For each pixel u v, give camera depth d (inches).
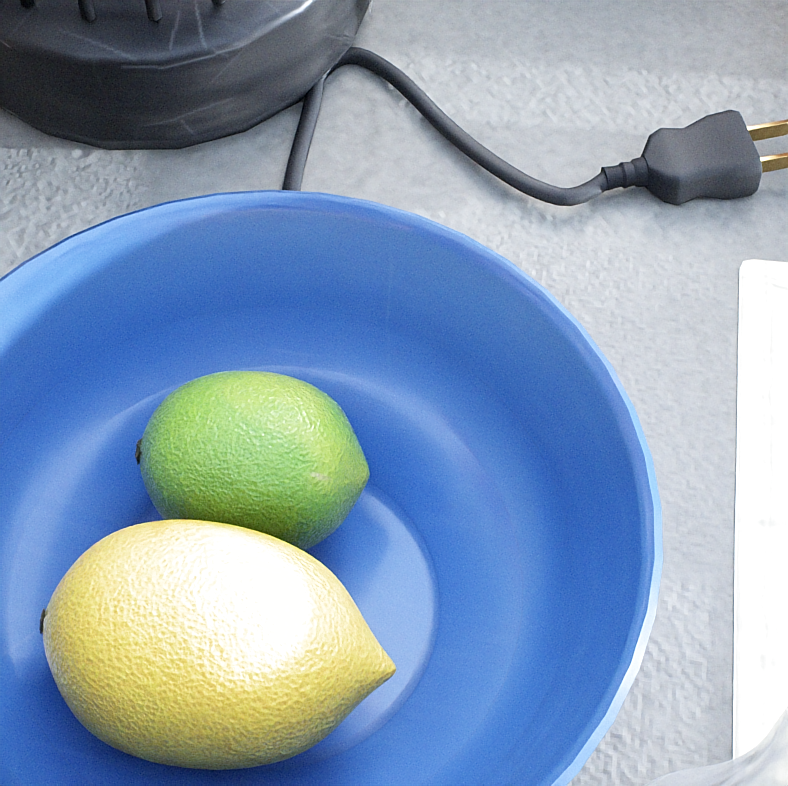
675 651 15.83
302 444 14.89
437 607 15.85
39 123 18.96
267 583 13.71
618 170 18.59
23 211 18.83
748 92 19.78
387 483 16.53
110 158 19.25
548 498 15.47
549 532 15.38
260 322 16.62
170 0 17.94
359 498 16.54
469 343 15.99
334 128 19.49
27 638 15.21
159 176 19.10
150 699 13.48
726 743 15.32
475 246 15.53
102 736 13.98
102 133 18.76
